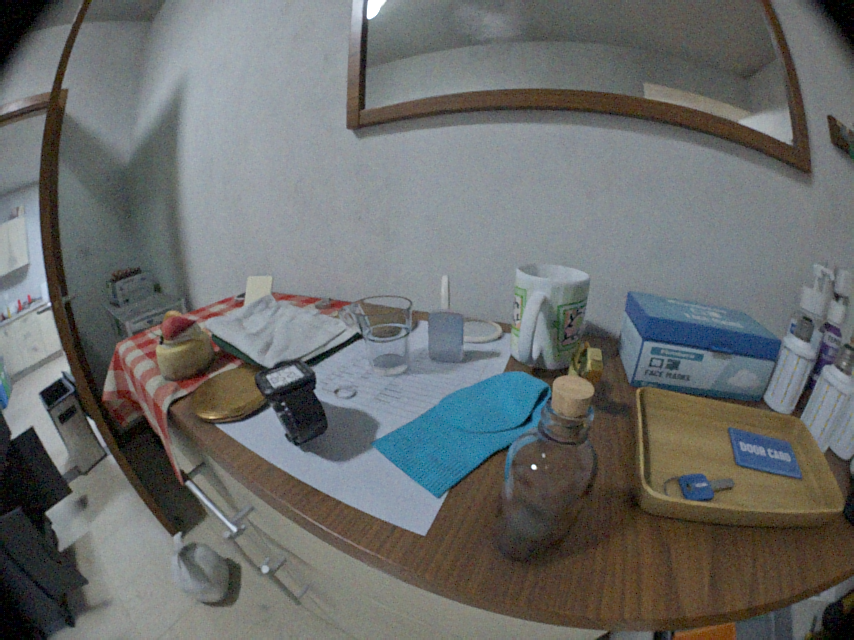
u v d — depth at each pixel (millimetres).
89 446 889
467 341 374
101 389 1014
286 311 426
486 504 163
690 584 83
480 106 339
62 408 739
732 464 146
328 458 196
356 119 411
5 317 1051
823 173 135
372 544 137
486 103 334
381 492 171
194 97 574
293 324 377
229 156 578
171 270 911
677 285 328
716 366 223
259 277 470
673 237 311
